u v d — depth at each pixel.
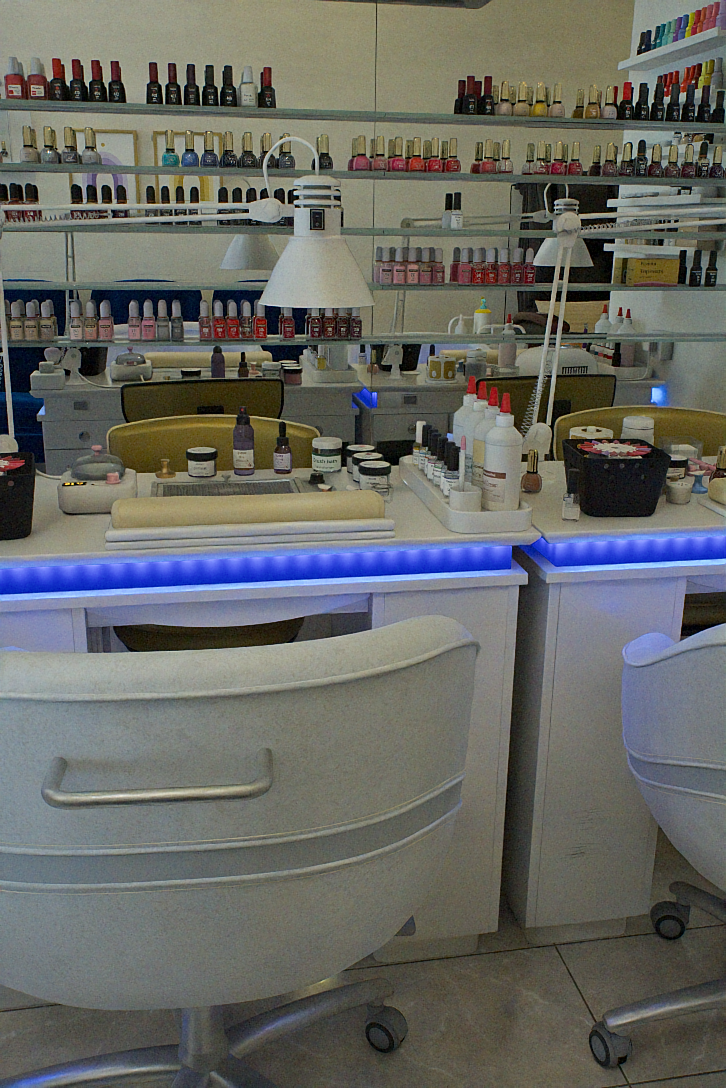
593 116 2.199
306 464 1.987
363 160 2.139
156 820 0.862
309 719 0.851
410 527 1.500
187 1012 1.282
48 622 1.406
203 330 2.187
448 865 1.652
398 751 0.923
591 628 1.568
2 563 1.350
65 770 0.828
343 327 2.240
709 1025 1.594
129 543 1.377
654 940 1.783
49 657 0.824
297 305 1.502
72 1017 1.593
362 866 0.954
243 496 1.473
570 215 1.680
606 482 1.536
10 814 0.863
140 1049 1.338
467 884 1.670
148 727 0.819
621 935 1.795
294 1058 1.520
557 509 1.607
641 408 2.192
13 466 1.418
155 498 1.449
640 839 1.708
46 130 2.017
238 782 0.857
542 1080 1.487
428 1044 1.550
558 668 1.579
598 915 1.740
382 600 1.489
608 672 1.598
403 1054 1.530
